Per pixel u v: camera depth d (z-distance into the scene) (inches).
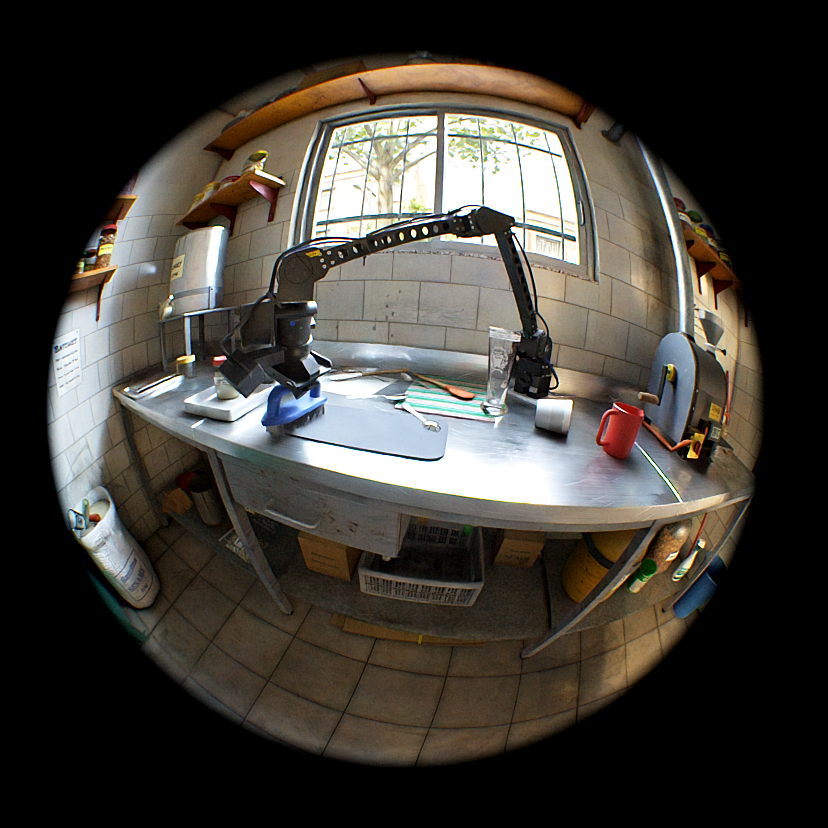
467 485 14.21
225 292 40.23
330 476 14.90
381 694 19.09
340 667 23.32
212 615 24.39
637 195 16.71
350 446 17.17
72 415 11.79
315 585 31.24
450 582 27.45
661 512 10.72
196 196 25.92
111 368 23.74
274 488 18.99
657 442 19.58
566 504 12.38
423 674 23.31
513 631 24.36
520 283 23.06
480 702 16.36
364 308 36.24
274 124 21.61
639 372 29.26
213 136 16.63
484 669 23.20
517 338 20.29
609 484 13.75
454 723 12.45
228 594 30.52
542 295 30.16
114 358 24.21
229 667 15.21
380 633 30.10
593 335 29.95
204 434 17.07
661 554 23.24
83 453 14.83
